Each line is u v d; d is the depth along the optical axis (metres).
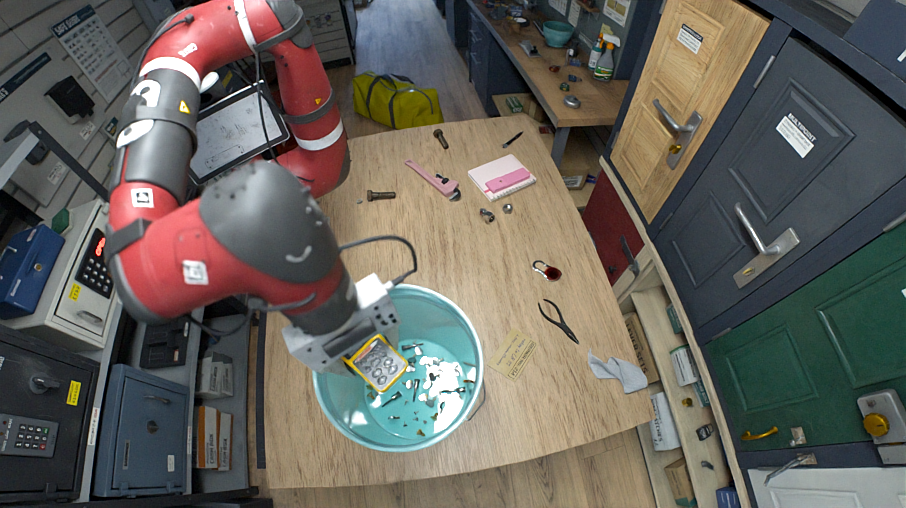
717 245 0.740
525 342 0.858
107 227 0.202
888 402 0.296
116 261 0.191
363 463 0.715
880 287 0.327
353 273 0.984
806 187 0.453
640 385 0.766
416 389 0.792
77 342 0.612
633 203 1.133
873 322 0.340
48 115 0.754
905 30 0.215
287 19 0.381
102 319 0.687
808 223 0.462
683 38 0.664
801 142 0.439
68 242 0.630
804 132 0.427
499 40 1.578
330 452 0.727
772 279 0.572
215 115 0.557
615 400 0.767
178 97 0.287
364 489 1.275
